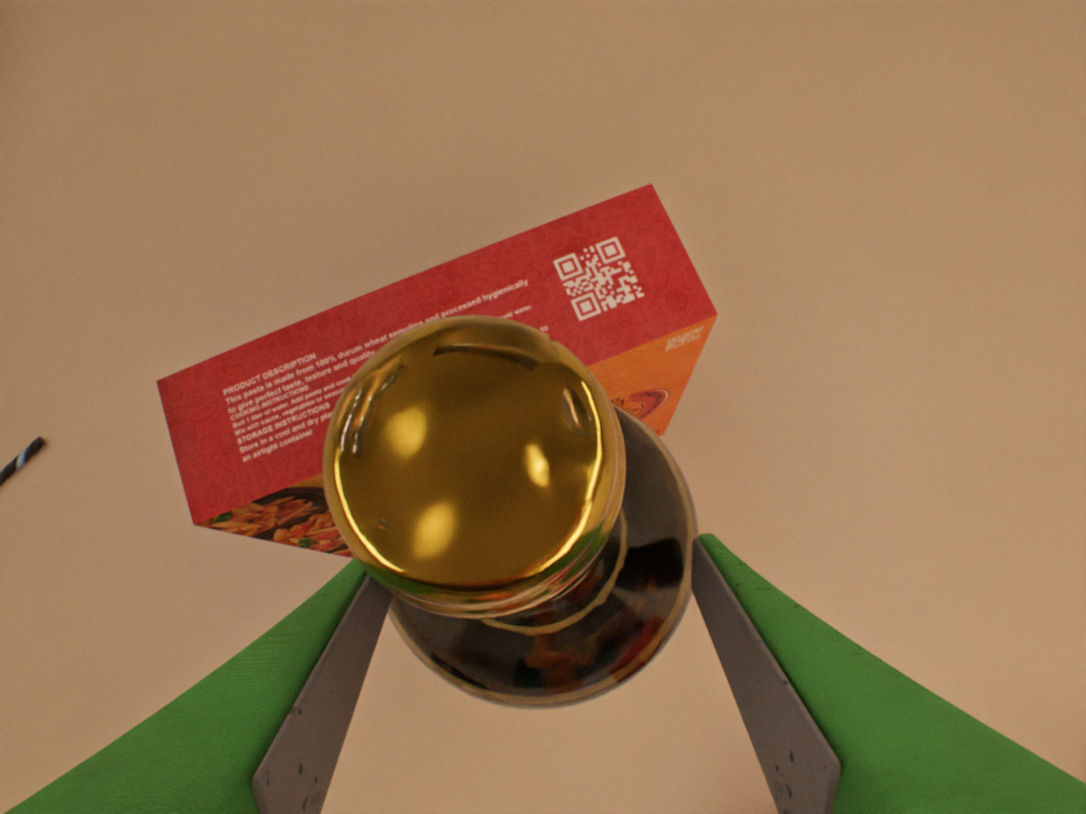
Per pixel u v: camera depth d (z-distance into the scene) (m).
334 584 0.133
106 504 0.504
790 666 0.101
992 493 0.473
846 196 0.532
